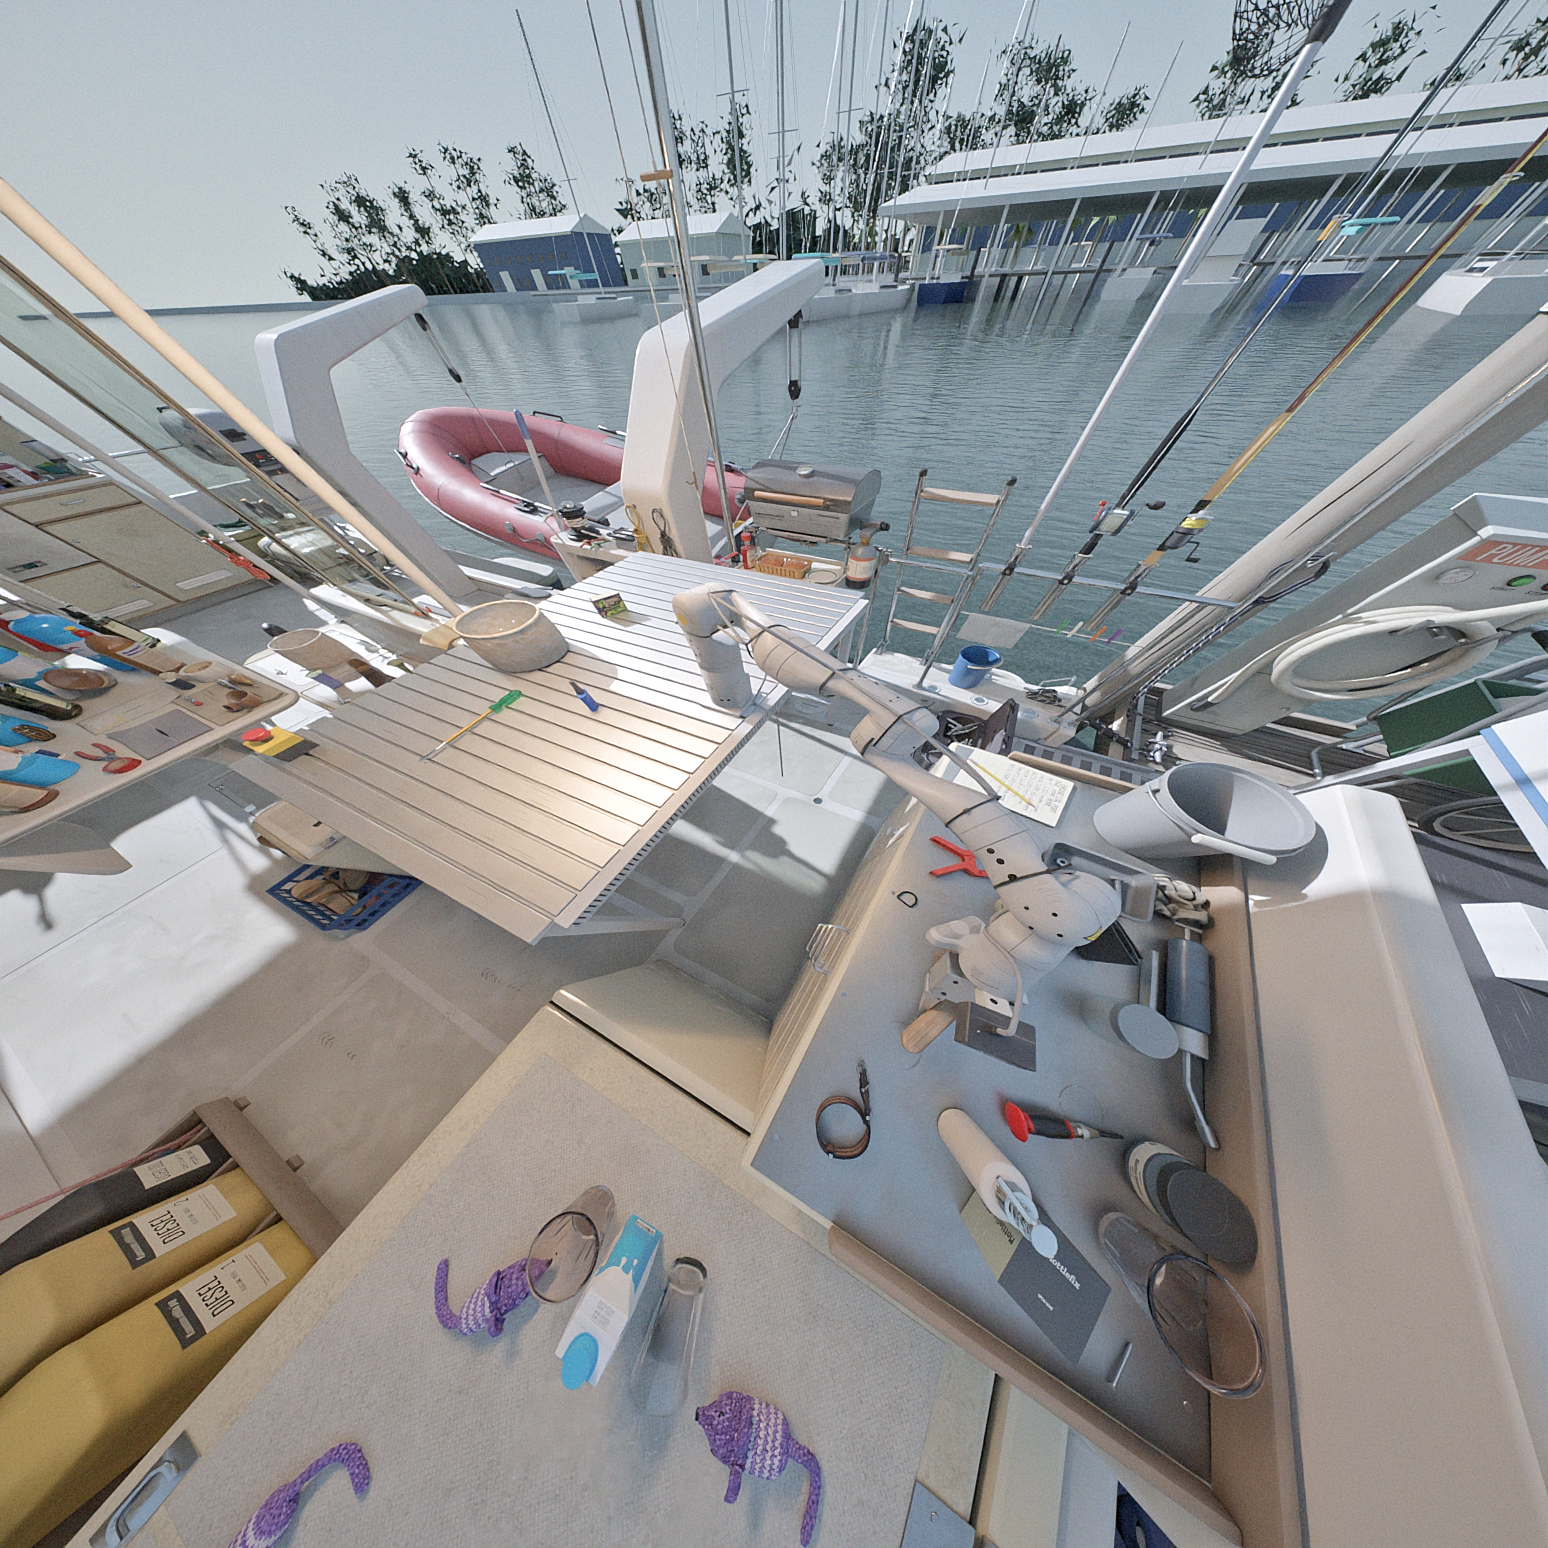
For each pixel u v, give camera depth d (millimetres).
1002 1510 408
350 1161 1006
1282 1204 389
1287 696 1557
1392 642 1270
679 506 1385
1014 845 378
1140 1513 464
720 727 852
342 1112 1068
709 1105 626
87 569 2440
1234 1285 371
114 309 565
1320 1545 283
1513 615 1023
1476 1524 245
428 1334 486
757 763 1821
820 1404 449
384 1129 1043
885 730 469
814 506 1224
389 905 1409
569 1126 605
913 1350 470
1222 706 1709
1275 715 1645
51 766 992
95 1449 582
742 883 1453
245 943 1359
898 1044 518
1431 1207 317
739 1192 557
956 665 1836
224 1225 840
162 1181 868
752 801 1686
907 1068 501
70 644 1199
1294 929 509
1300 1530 286
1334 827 533
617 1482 422
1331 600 1335
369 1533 408
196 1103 1087
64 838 1121
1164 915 614
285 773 788
